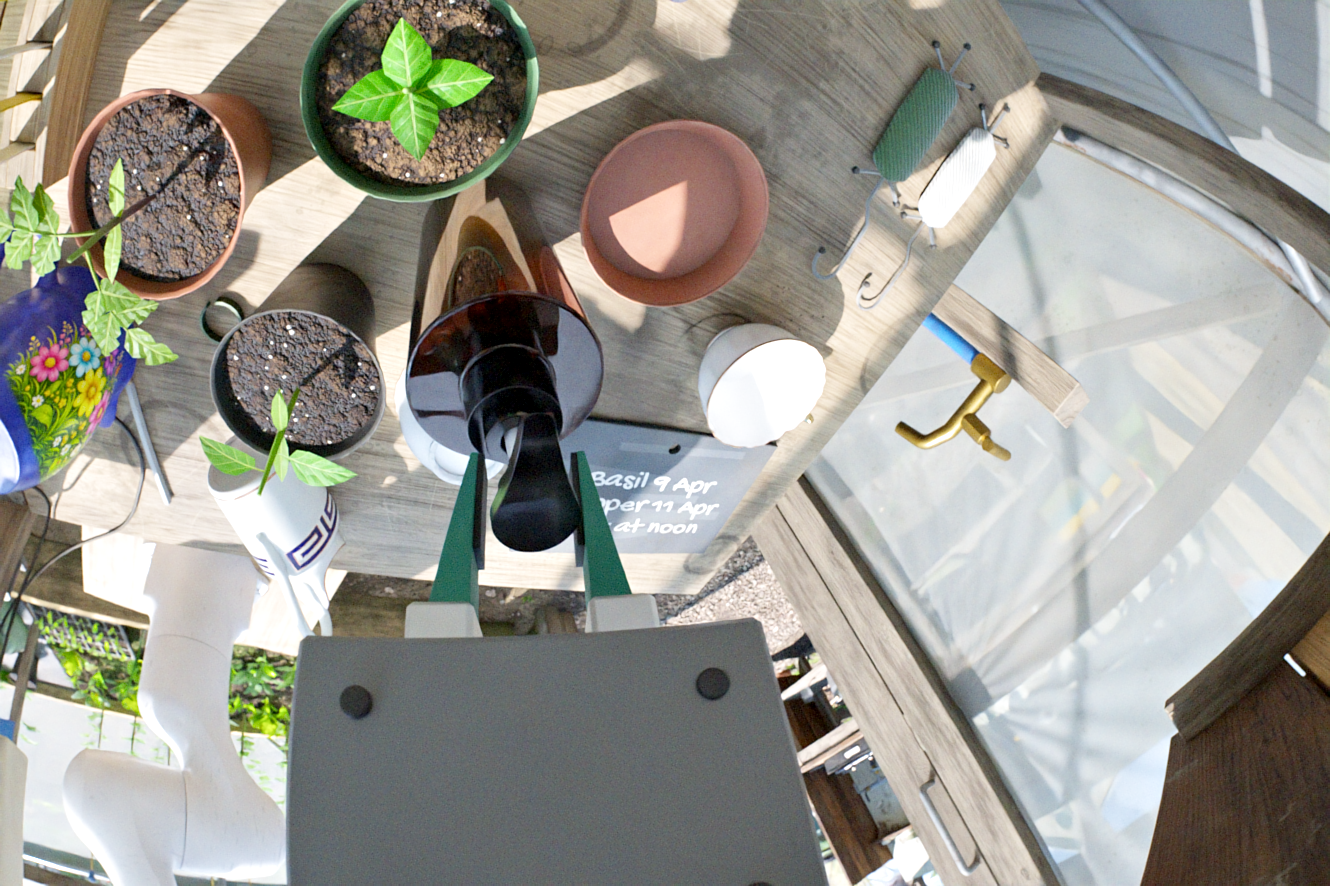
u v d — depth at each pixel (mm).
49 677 998
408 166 181
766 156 307
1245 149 299
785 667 3519
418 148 144
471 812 71
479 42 157
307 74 135
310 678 78
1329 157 233
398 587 1590
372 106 133
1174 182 483
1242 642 173
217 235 161
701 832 75
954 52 281
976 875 629
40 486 233
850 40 262
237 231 160
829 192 339
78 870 687
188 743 348
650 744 84
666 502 499
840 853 2355
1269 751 95
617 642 96
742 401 421
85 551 421
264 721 1506
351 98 128
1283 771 75
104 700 1124
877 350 468
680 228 323
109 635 966
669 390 416
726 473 501
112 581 468
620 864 70
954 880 655
